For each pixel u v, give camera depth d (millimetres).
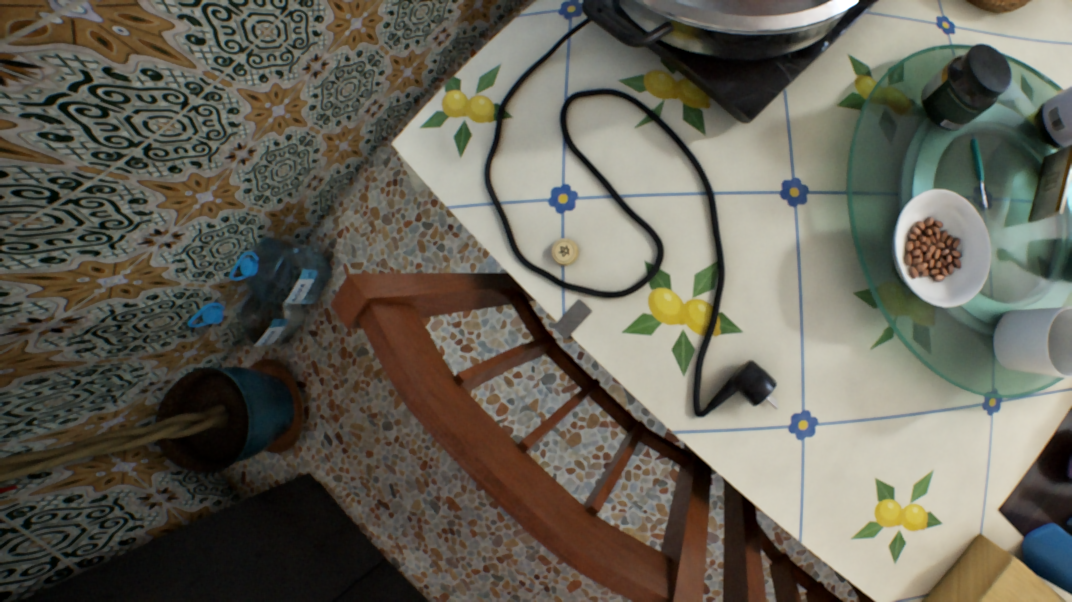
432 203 1305
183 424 958
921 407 520
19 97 640
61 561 963
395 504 1247
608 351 527
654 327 528
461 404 401
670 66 548
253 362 1277
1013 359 449
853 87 545
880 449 517
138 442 888
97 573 738
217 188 891
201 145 805
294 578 903
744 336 527
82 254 805
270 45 779
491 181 540
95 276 844
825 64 547
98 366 985
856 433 519
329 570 986
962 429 517
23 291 802
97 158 721
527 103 546
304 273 1151
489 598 1226
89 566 973
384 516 1244
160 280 933
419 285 446
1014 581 430
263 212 1055
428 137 545
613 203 537
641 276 532
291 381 1265
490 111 546
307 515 1060
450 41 1240
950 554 506
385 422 1264
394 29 1022
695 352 526
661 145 541
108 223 793
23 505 997
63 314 863
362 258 1296
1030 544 492
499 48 552
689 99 545
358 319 357
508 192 539
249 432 1022
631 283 532
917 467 515
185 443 1052
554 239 535
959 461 515
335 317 1285
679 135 542
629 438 606
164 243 882
